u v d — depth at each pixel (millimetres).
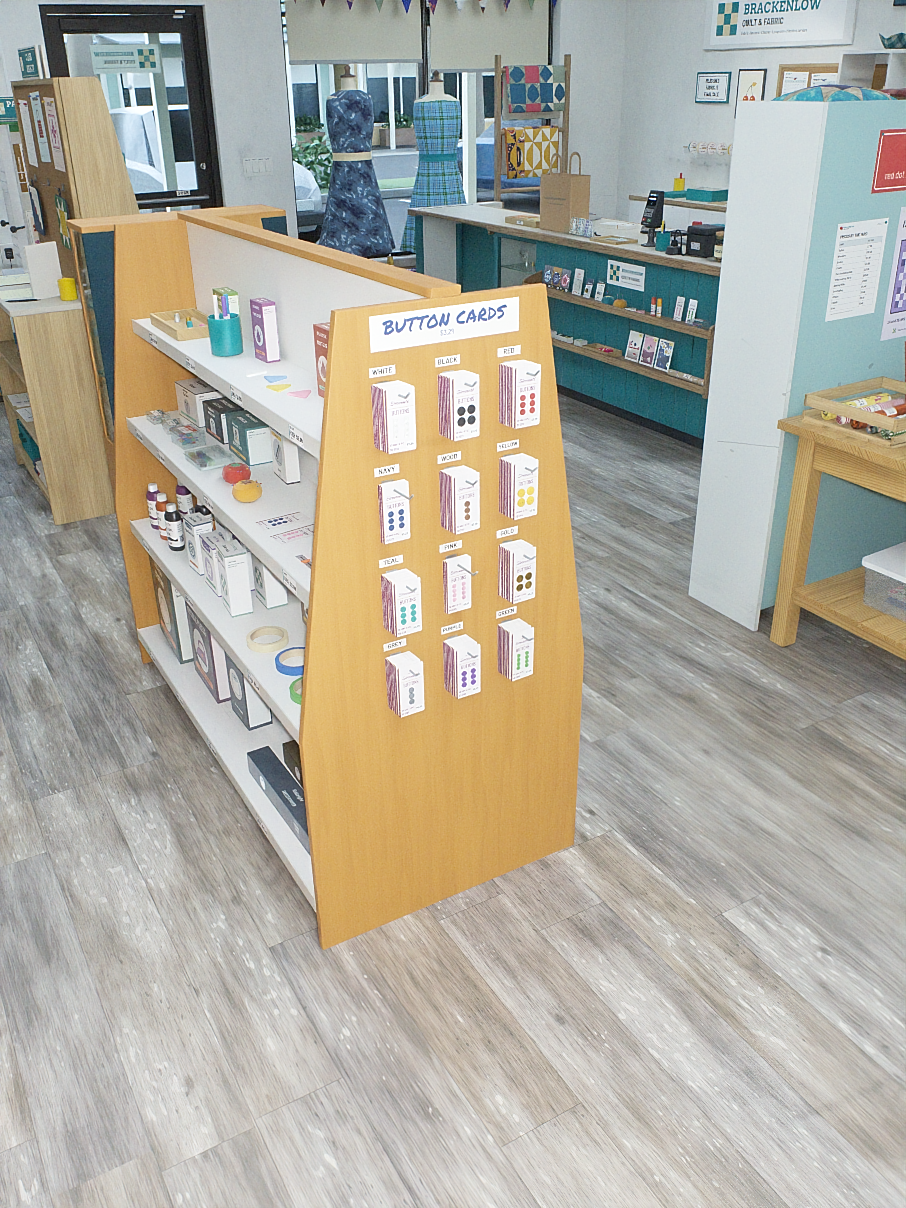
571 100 7798
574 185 5610
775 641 3410
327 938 2240
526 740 2308
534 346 1901
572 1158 1801
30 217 4968
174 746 2952
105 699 3184
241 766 2641
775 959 2199
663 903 2356
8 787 2791
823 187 2858
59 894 2417
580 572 3932
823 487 3373
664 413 5292
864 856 2482
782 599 3334
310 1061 1992
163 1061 1997
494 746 2264
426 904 2357
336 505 1823
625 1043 2016
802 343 3059
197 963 2221
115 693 3214
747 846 2524
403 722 2103
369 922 2286
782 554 3286
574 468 4969
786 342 3059
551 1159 1800
